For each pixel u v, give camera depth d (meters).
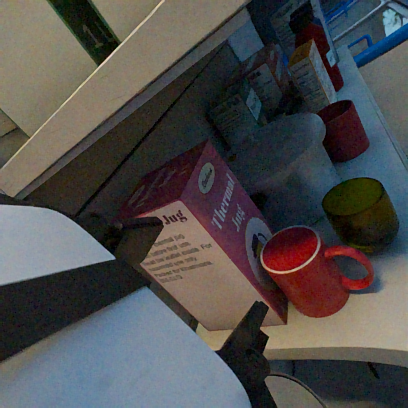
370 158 0.540
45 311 0.053
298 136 0.463
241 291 0.370
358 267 0.390
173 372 0.064
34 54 0.228
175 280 0.398
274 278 0.357
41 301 0.055
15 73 0.245
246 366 0.095
